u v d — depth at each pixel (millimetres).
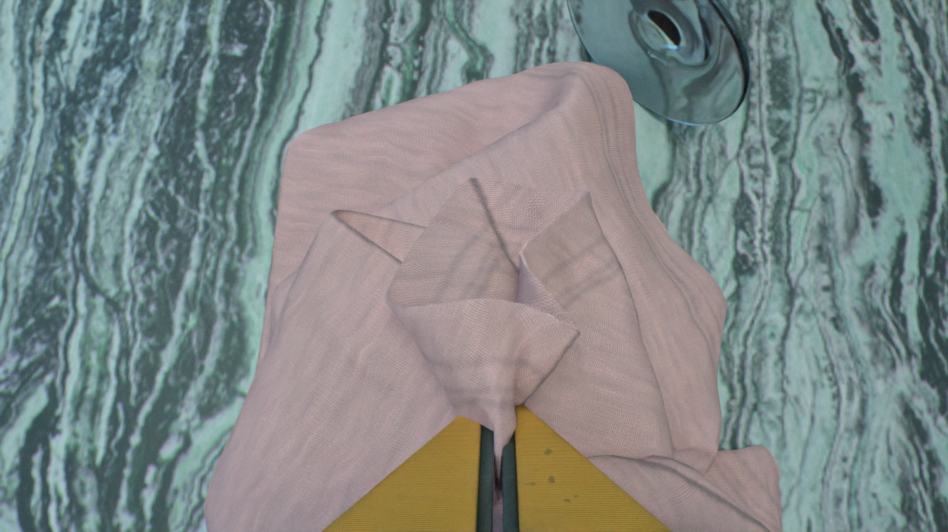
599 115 166
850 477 177
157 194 187
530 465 93
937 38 205
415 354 135
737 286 187
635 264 155
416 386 134
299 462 135
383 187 180
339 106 194
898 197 194
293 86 195
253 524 137
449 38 200
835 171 195
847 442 179
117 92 193
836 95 200
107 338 179
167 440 174
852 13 206
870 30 205
